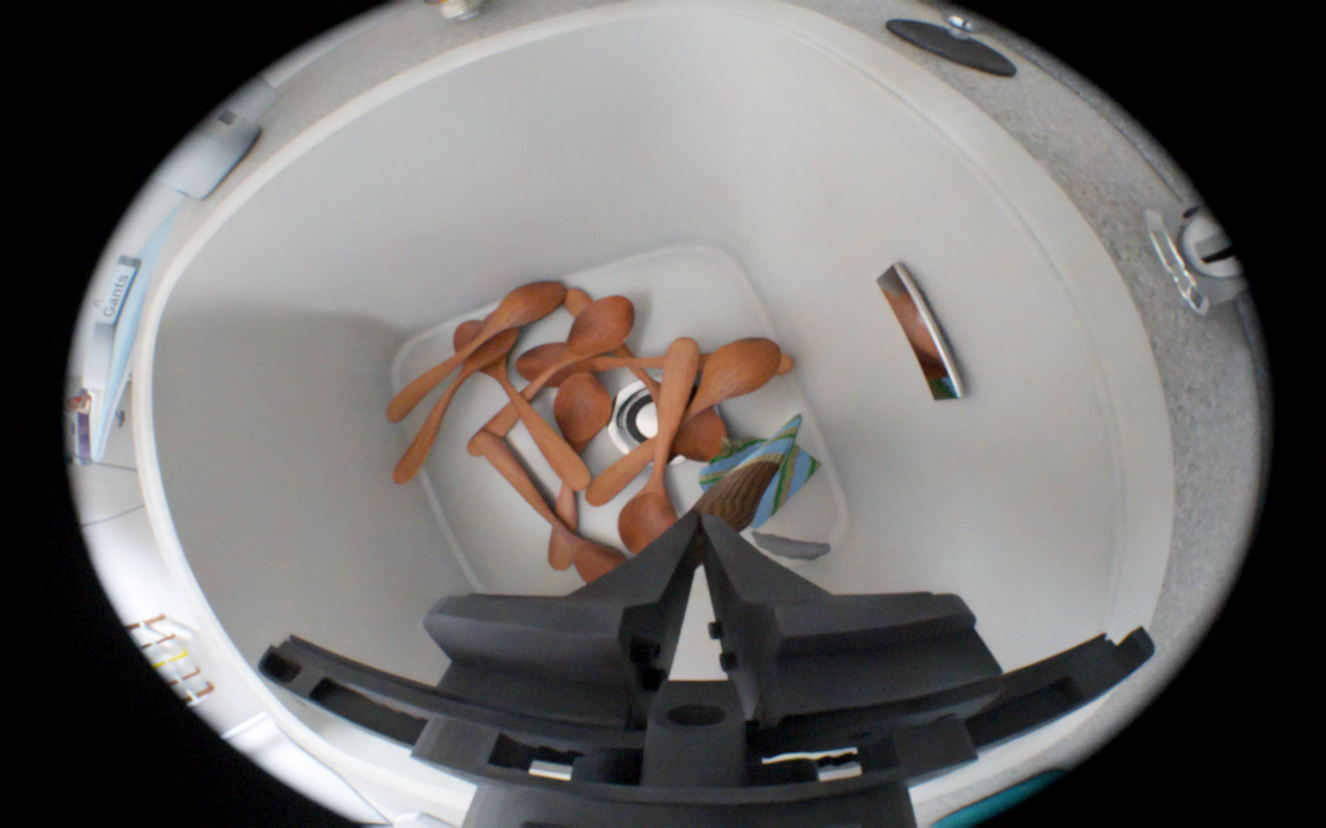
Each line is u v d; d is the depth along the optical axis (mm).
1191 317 50
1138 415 51
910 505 176
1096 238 51
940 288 98
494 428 312
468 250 229
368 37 107
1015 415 88
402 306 269
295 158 87
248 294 159
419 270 230
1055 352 65
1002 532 104
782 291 236
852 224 124
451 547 322
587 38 80
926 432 142
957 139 57
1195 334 50
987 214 64
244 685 104
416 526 295
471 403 323
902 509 187
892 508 200
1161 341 54
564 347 292
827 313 189
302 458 213
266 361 198
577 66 97
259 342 190
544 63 91
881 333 147
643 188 213
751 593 66
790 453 253
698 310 302
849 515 282
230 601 111
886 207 99
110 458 363
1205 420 50
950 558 145
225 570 120
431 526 312
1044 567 82
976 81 58
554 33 73
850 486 263
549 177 179
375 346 302
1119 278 51
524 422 289
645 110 138
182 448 120
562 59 91
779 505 275
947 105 55
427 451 288
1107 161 52
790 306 236
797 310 228
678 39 85
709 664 183
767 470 132
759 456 146
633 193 216
